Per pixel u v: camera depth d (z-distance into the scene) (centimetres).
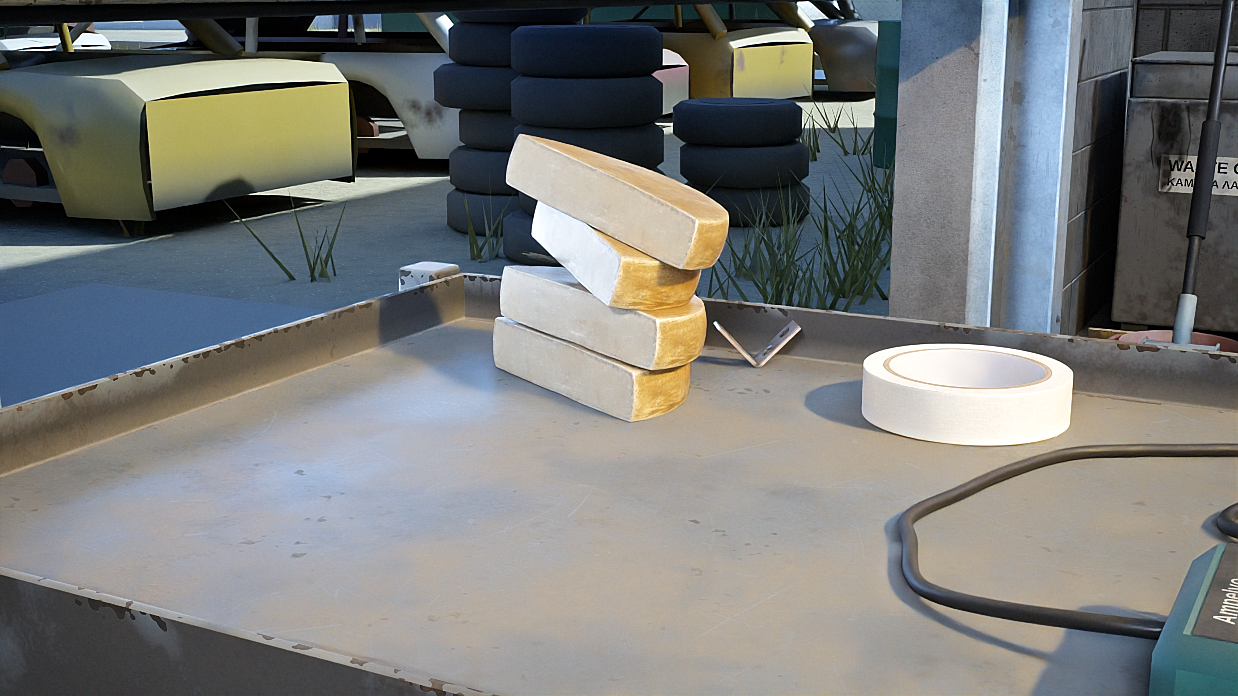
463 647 49.1
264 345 80.8
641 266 73.3
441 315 95.4
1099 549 57.5
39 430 68.0
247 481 65.6
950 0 345.5
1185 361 76.6
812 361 86.3
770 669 47.5
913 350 78.2
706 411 76.3
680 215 72.9
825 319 85.6
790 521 60.6
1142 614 51.6
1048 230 353.8
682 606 52.3
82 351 452.2
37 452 68.0
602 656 48.4
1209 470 66.8
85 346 458.5
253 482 65.5
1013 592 53.4
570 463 68.0
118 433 72.2
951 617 51.3
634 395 73.8
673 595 53.3
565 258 79.6
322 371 84.4
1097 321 487.3
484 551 57.5
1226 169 434.4
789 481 65.5
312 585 54.2
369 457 69.0
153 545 58.2
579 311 77.9
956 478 65.8
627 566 55.9
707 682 46.6
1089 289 479.6
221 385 78.2
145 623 44.9
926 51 350.6
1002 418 70.0
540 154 79.5
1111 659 48.1
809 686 46.3
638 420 74.5
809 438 71.7
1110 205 498.6
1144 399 78.0
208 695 44.3
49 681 47.7
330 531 59.6
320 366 85.2
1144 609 52.0
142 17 95.3
